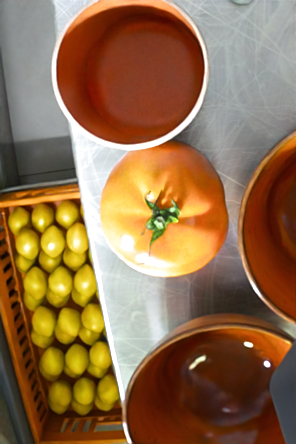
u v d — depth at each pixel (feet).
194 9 0.999
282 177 0.904
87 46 0.916
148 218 0.803
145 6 0.859
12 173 3.858
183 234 0.792
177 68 0.993
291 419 0.250
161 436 0.821
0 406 2.803
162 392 0.875
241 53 0.991
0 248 3.187
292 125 0.981
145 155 0.824
